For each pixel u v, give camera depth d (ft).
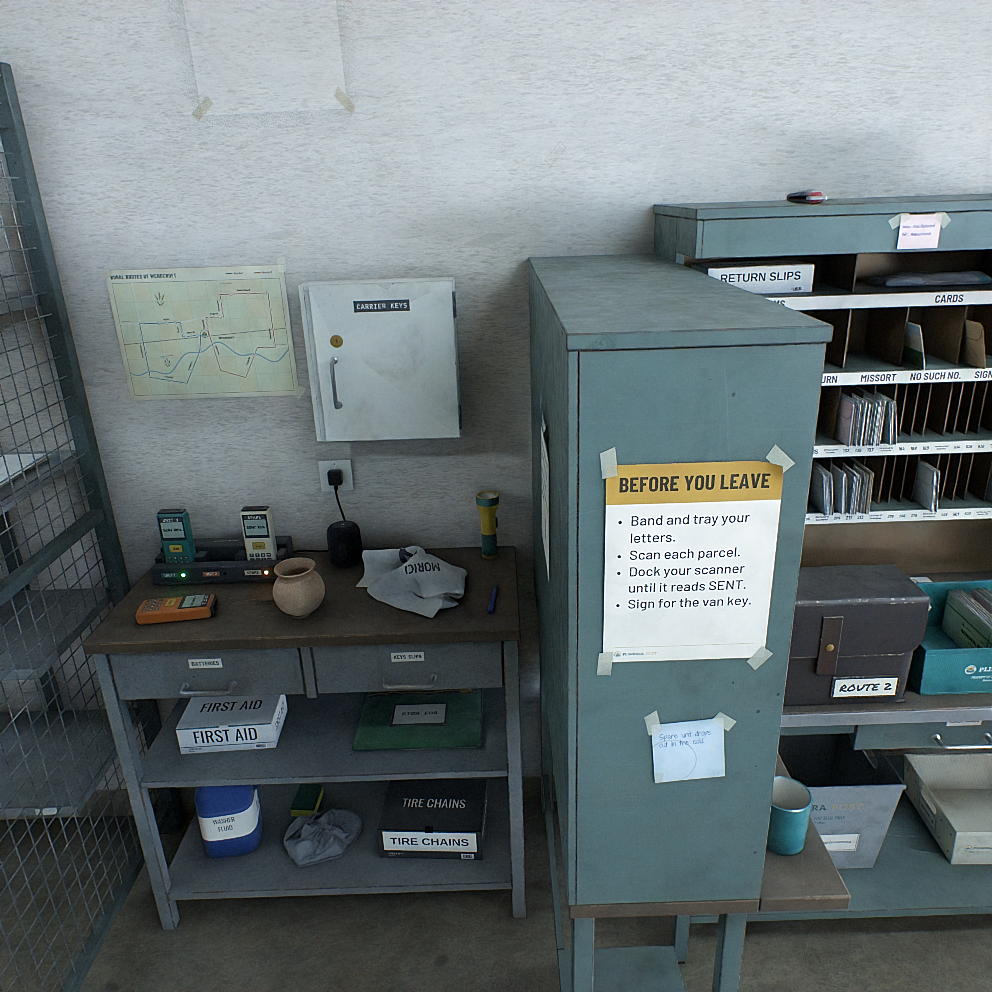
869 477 5.991
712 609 3.353
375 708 6.975
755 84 5.772
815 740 7.299
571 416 3.042
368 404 6.284
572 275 4.811
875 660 5.279
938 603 6.240
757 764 3.666
